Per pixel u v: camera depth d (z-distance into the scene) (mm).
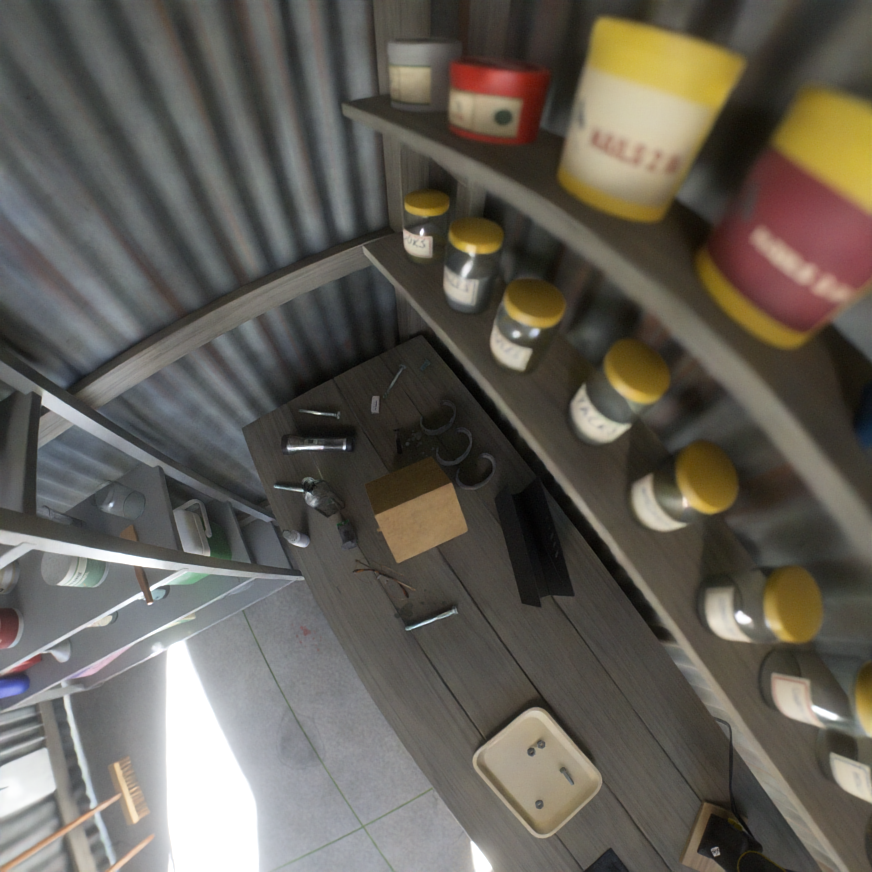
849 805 170
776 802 443
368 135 537
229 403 905
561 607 654
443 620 645
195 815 881
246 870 789
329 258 686
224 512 1102
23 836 544
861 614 236
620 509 365
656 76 124
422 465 668
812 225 101
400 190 608
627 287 193
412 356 962
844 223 89
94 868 634
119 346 554
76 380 536
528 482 791
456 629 636
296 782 1010
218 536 1004
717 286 164
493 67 213
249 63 340
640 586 333
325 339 930
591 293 449
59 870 559
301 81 401
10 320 374
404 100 314
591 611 646
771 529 336
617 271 193
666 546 341
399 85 301
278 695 1197
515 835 421
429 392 906
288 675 1246
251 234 569
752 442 319
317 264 681
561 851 399
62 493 694
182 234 493
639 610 727
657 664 578
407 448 830
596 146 177
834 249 99
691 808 414
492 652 612
